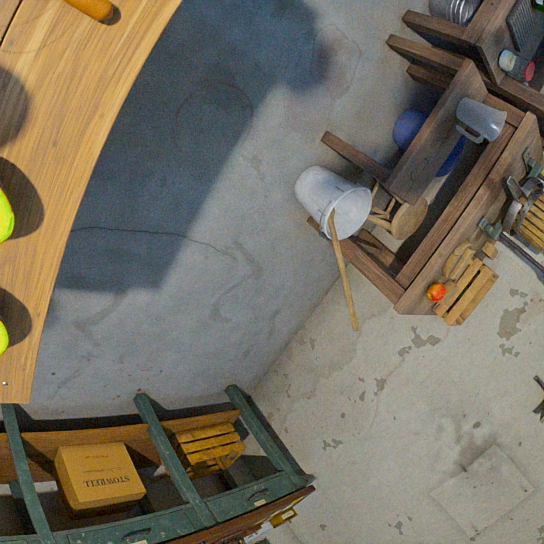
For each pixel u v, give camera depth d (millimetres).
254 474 2489
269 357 2388
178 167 1192
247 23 976
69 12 181
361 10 1131
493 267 1633
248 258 1676
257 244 1651
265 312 2027
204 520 1412
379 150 1699
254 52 1059
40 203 260
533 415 1386
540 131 1398
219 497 1575
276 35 1053
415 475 1735
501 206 1347
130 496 1466
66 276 1188
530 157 1209
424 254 1362
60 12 177
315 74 1235
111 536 1106
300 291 2089
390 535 1742
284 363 2430
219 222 1448
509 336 1537
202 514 1435
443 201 1841
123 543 1108
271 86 1178
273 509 1619
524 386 1446
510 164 1151
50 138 234
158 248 1358
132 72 239
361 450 1978
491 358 1583
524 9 942
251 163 1351
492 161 1201
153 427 1723
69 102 226
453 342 1727
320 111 1362
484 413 1558
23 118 210
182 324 1707
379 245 1953
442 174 1657
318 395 2227
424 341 1832
